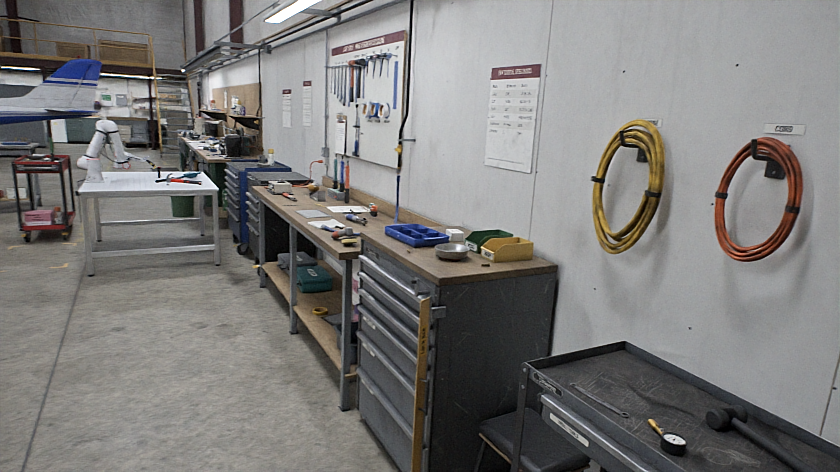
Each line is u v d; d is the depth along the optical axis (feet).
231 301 14.531
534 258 7.358
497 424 6.825
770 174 4.683
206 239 20.967
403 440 7.480
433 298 6.446
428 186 10.330
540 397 4.960
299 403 9.703
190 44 60.303
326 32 14.931
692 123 5.334
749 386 4.983
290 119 19.310
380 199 12.328
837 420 4.351
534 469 6.019
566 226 7.018
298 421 9.145
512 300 6.875
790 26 4.487
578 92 6.682
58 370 10.400
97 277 15.871
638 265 6.026
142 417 9.015
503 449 6.470
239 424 8.967
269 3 25.081
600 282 6.549
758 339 4.883
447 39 9.378
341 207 12.646
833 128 4.255
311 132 17.107
